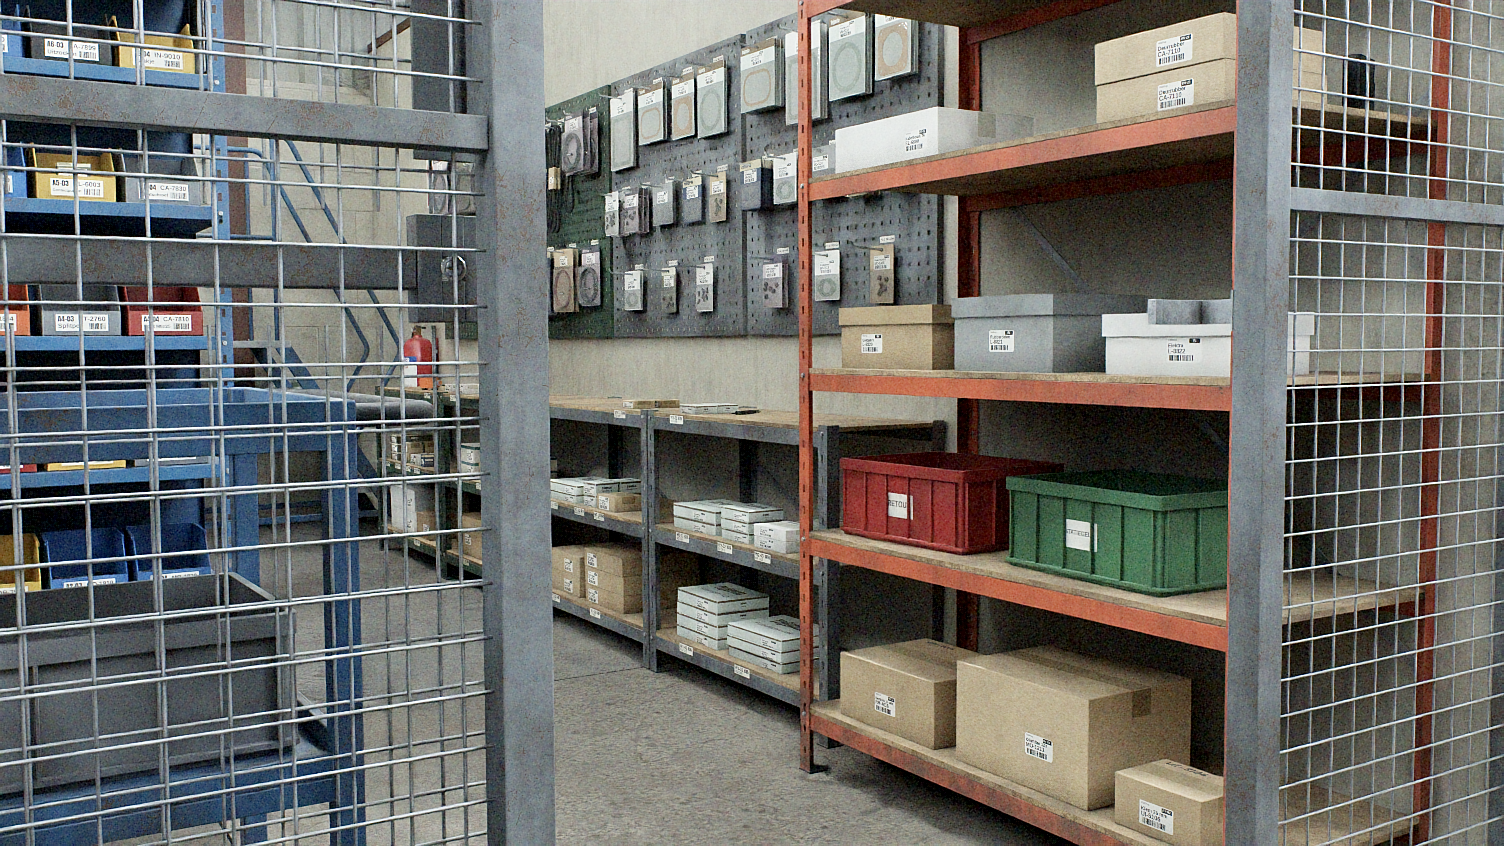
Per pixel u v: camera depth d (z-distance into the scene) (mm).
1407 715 2324
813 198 2930
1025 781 2473
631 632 4093
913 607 3485
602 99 4891
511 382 1185
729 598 3739
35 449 1169
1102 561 2328
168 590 1596
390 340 7289
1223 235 2613
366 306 1136
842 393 3718
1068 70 2946
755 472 4112
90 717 1299
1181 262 2703
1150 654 2811
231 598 1618
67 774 1287
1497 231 2160
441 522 5561
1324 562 2447
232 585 1610
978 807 2795
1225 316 1830
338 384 7428
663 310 4514
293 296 7276
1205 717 2695
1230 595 1788
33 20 1069
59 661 1274
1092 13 2880
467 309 1259
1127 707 2384
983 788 2526
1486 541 2066
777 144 3912
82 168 2809
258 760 1378
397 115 1130
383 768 3076
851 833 2652
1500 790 2138
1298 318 2182
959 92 3199
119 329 2816
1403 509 2316
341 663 1318
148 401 1131
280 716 1201
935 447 3334
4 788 1254
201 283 1134
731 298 4167
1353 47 2363
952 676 2736
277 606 1109
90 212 2754
